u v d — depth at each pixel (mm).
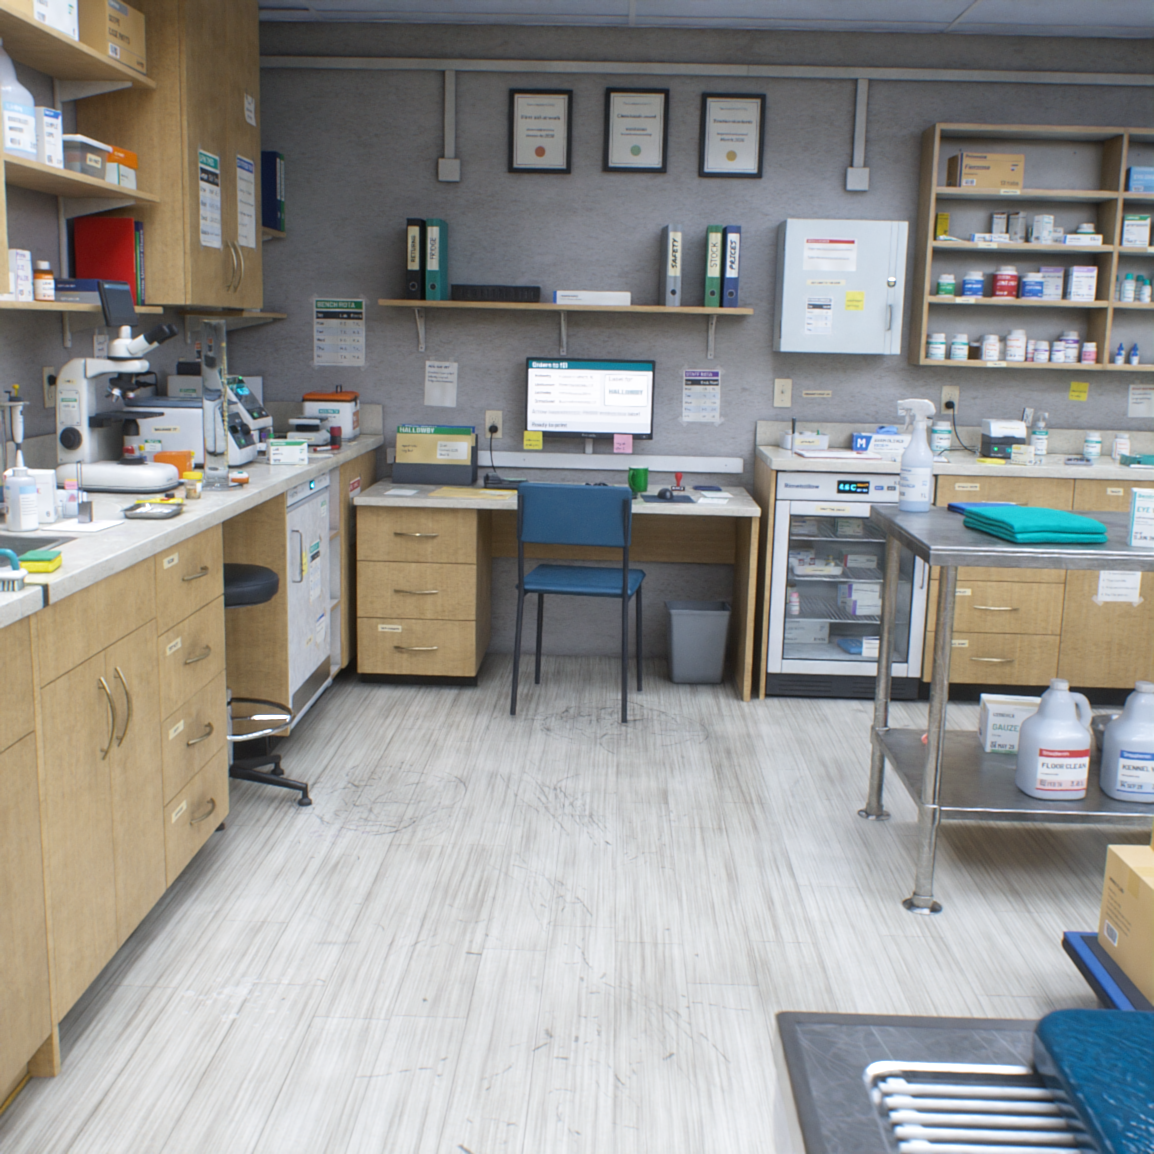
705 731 4643
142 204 3923
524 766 4225
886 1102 801
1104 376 5394
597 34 5221
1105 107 5206
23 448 3568
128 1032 2585
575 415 5391
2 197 2736
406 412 5515
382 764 4209
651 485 5492
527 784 4059
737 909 3213
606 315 5416
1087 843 3687
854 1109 788
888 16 4961
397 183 5350
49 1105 2336
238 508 3422
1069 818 3184
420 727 4607
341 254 5408
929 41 5185
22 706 2248
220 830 3624
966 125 5030
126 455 3878
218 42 4147
